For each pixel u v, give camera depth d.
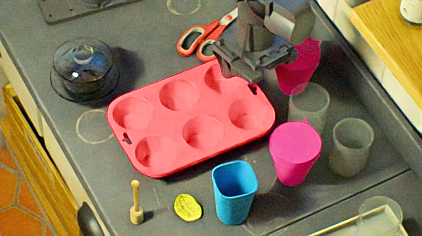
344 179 2.017
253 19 1.854
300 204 1.986
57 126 2.066
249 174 1.917
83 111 2.086
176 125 2.025
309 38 2.070
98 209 1.989
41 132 2.298
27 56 2.155
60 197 2.691
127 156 2.033
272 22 1.818
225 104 2.054
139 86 2.121
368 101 2.081
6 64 2.341
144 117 2.076
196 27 2.190
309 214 1.977
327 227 1.961
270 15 1.818
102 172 2.013
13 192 3.003
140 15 2.218
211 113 2.042
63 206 2.698
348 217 1.973
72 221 2.677
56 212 2.804
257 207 1.980
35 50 2.164
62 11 2.206
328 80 2.140
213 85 2.123
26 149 2.817
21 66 2.142
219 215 1.948
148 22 2.209
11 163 3.053
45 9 2.208
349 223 1.898
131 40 2.183
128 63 2.151
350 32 2.093
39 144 2.688
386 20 1.564
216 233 1.949
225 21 2.204
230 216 1.927
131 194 1.989
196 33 2.196
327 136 2.068
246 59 1.895
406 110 2.013
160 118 2.033
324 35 2.141
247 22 1.862
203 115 2.039
